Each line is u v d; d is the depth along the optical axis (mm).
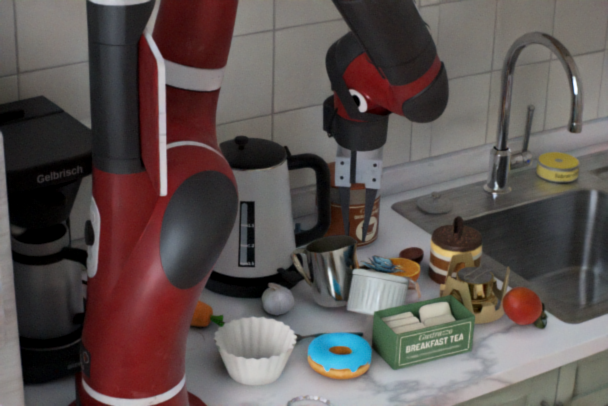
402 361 1928
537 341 2010
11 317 1418
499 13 2478
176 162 1624
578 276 2555
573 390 2108
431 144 2513
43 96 1979
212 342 1990
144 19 1485
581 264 2582
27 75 2015
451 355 1965
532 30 2540
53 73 2038
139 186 1566
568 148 2697
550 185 2536
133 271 1593
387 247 2289
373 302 1991
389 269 2011
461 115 2525
